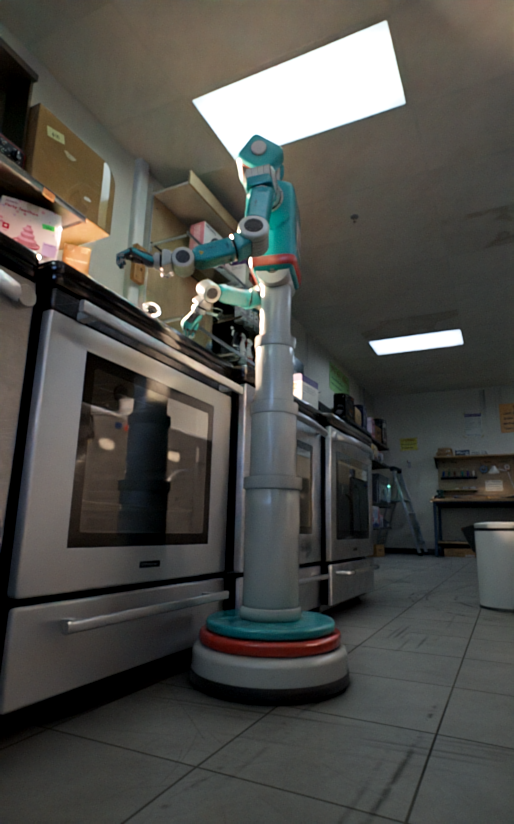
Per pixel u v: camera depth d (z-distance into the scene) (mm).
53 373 1001
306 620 1278
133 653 1148
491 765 835
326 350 7058
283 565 1275
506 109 2985
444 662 1481
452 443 8703
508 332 6290
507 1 2394
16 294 938
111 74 2810
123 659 1117
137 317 1244
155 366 1305
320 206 3920
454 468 8581
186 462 1613
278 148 1542
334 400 6351
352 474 2935
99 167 2477
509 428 8356
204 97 2954
